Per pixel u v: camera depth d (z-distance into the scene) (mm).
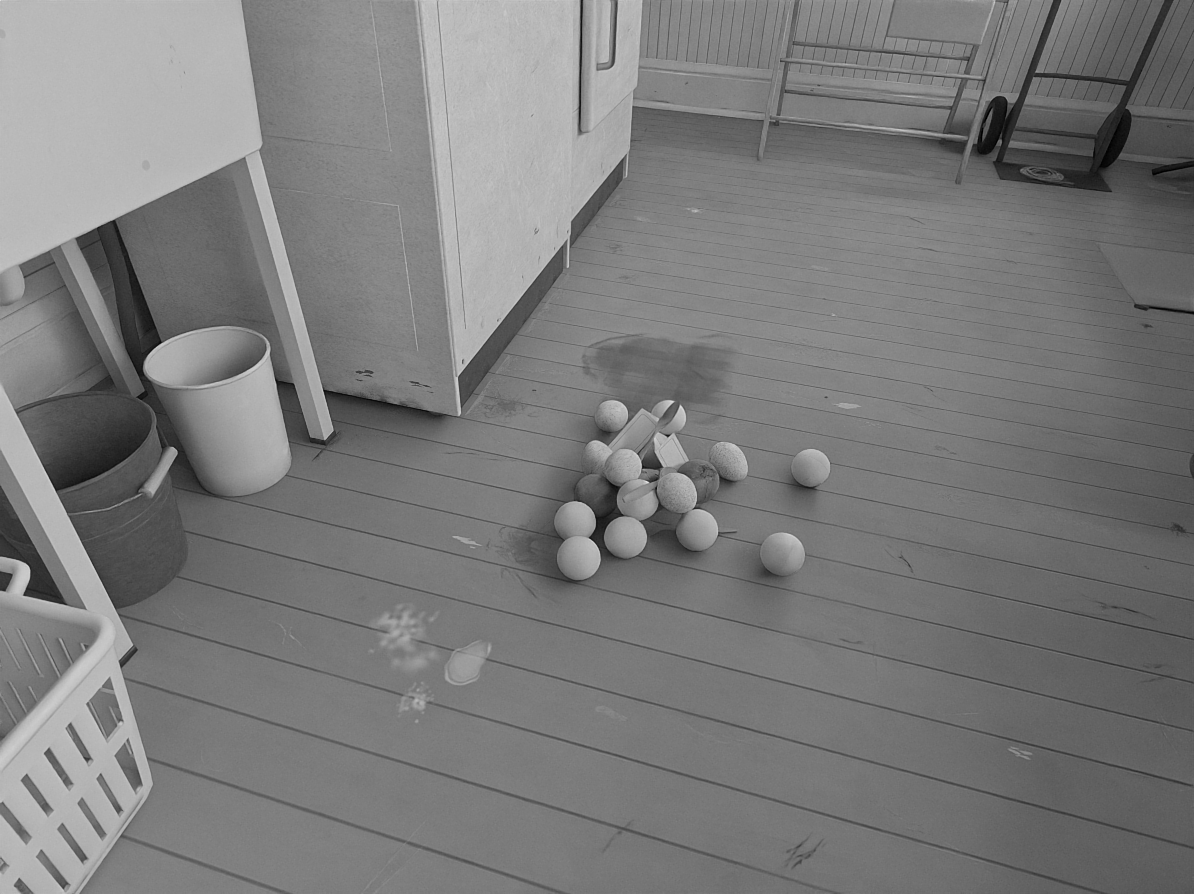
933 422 1478
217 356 1252
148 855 807
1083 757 931
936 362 1656
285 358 1420
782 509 1267
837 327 1765
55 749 682
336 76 1058
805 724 954
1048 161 2815
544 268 1748
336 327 1337
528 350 1640
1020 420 1493
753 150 2803
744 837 842
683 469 1240
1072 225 2318
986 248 2157
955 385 1585
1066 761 926
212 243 1300
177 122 878
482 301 1373
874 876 814
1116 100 2783
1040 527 1253
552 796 871
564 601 1097
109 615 950
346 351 1367
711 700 977
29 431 1039
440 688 977
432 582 1117
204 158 932
